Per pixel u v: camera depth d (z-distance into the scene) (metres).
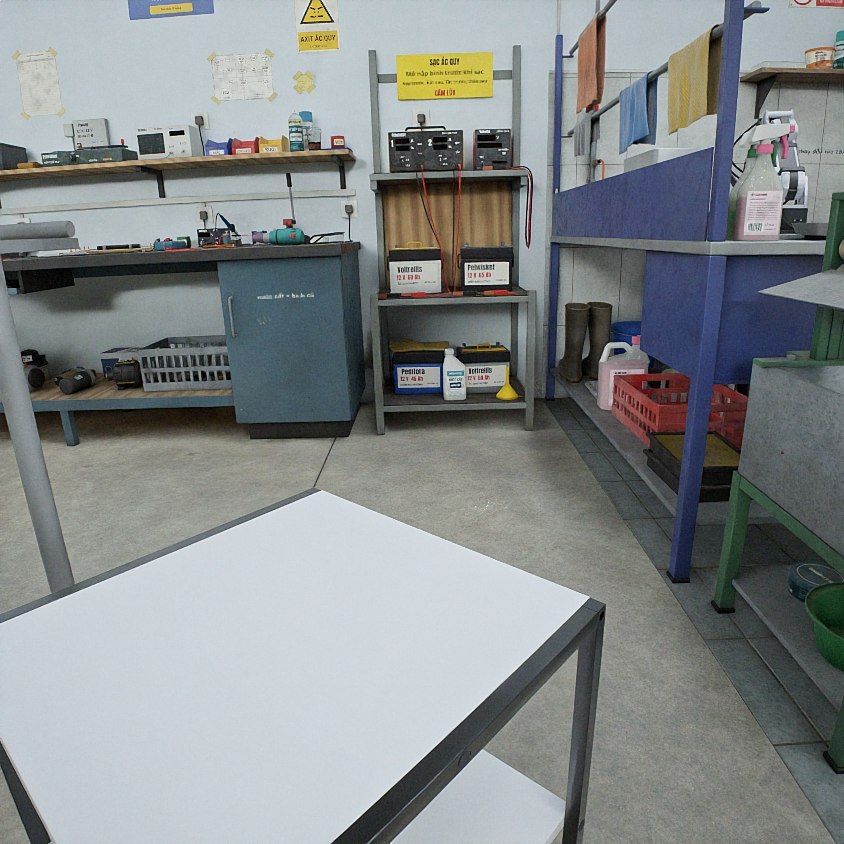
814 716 1.080
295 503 0.890
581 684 0.651
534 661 0.546
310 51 2.760
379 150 2.857
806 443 1.051
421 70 2.772
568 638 0.575
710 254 1.282
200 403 2.650
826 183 2.899
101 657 0.563
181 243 2.678
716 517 1.490
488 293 2.603
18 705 0.501
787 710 1.100
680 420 1.905
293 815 0.401
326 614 0.625
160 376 2.736
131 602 0.652
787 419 1.109
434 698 0.506
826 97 2.777
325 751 0.454
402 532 0.794
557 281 3.019
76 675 0.539
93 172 2.836
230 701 0.507
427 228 2.985
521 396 2.770
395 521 0.825
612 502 2.003
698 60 1.394
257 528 0.816
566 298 3.095
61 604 0.649
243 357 2.541
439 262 2.683
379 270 3.030
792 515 1.099
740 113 2.810
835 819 0.878
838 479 0.964
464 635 0.586
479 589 0.661
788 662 1.225
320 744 0.461
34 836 0.678
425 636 0.586
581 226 2.371
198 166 2.853
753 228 1.289
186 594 0.666
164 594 0.666
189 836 0.386
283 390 2.584
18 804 0.658
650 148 2.867
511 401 2.711
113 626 0.610
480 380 2.841
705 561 1.624
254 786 0.424
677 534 1.501
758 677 1.189
